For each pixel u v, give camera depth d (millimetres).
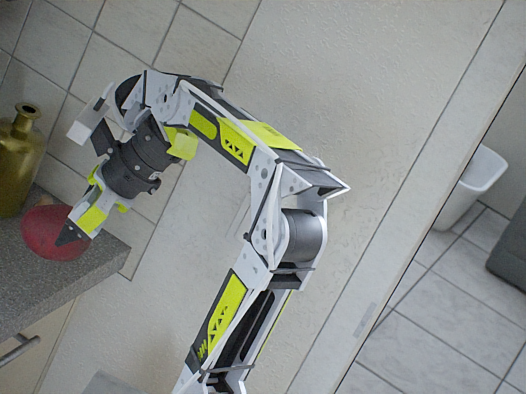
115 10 1742
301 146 1684
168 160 1504
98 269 1755
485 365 3955
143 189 1528
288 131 1685
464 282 4398
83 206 1489
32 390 1941
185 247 1798
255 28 1665
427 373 3760
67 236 1536
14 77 1838
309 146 1679
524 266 4483
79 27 1772
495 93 1560
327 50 1633
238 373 1422
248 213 1731
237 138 1353
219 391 1440
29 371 1876
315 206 1348
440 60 1577
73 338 1920
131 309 1863
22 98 1842
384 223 1665
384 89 1616
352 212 1679
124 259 1834
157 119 1471
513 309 4384
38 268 1687
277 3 1644
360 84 1627
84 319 1902
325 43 1632
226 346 1423
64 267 1715
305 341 1760
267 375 1799
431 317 4071
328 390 1766
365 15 1600
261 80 1682
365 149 1648
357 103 1636
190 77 1537
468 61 1563
